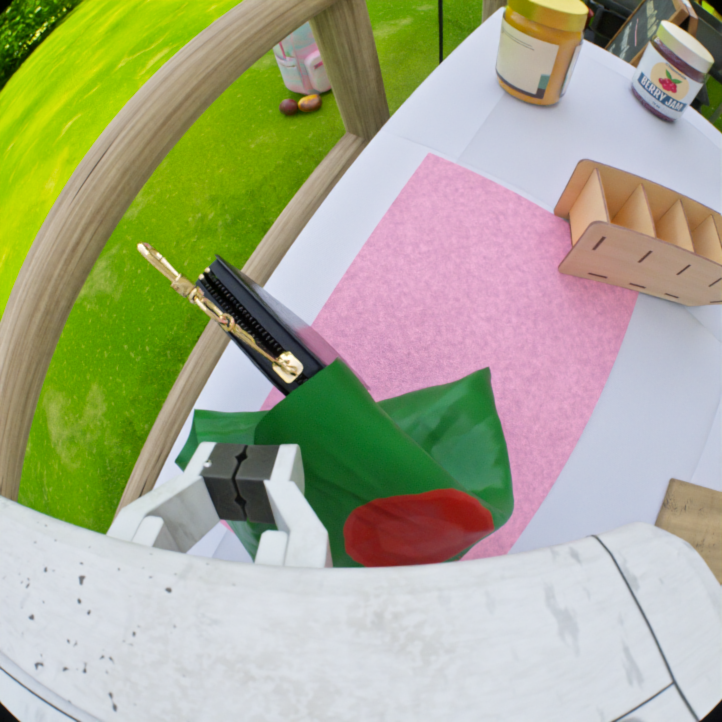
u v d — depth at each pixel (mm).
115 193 296
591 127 241
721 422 187
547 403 216
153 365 1099
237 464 89
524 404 219
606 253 184
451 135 259
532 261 231
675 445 195
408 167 260
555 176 240
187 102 301
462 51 275
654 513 191
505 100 258
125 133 273
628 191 178
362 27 423
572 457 211
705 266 149
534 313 226
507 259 234
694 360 200
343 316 246
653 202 176
